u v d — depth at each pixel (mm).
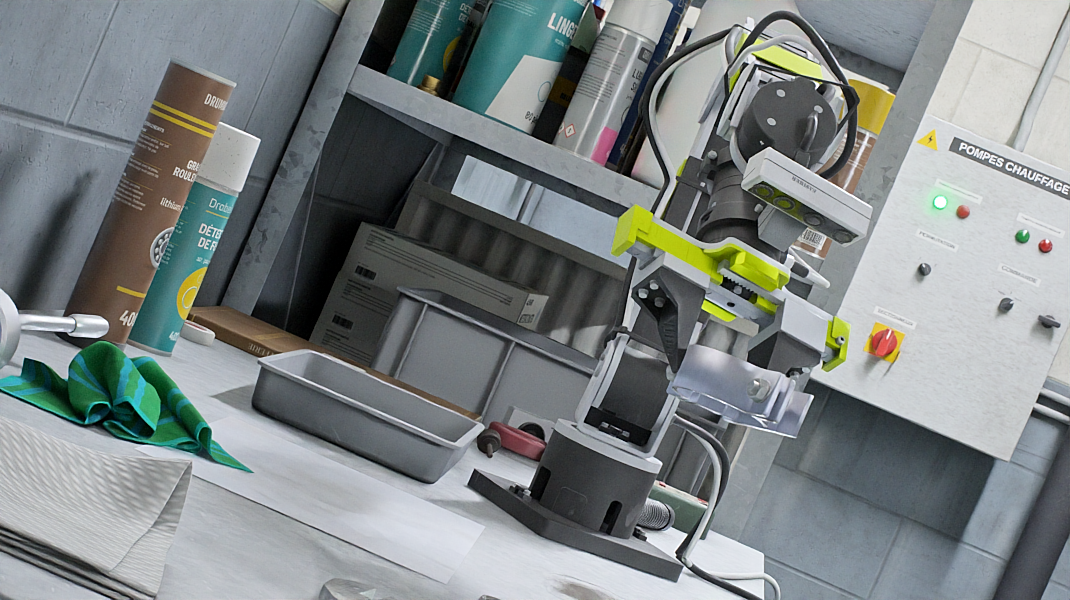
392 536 1388
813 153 1452
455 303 2657
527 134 2393
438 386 2374
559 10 2362
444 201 3030
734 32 1708
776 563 4614
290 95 2260
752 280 1459
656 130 1752
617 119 2352
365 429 1686
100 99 1698
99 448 1270
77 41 1596
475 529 1565
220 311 2193
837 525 4600
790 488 4611
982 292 4350
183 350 1878
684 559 1809
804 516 4608
